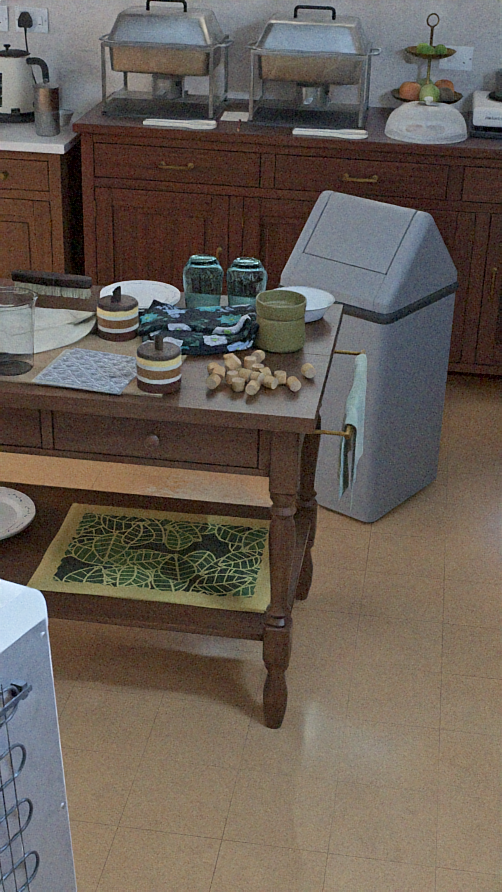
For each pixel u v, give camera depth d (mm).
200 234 4050
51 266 4214
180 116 4018
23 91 4231
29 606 1534
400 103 4281
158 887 2313
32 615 1543
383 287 3228
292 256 3392
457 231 3922
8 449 2509
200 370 2526
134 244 4098
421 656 2973
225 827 2454
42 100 4048
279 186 3941
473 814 2506
